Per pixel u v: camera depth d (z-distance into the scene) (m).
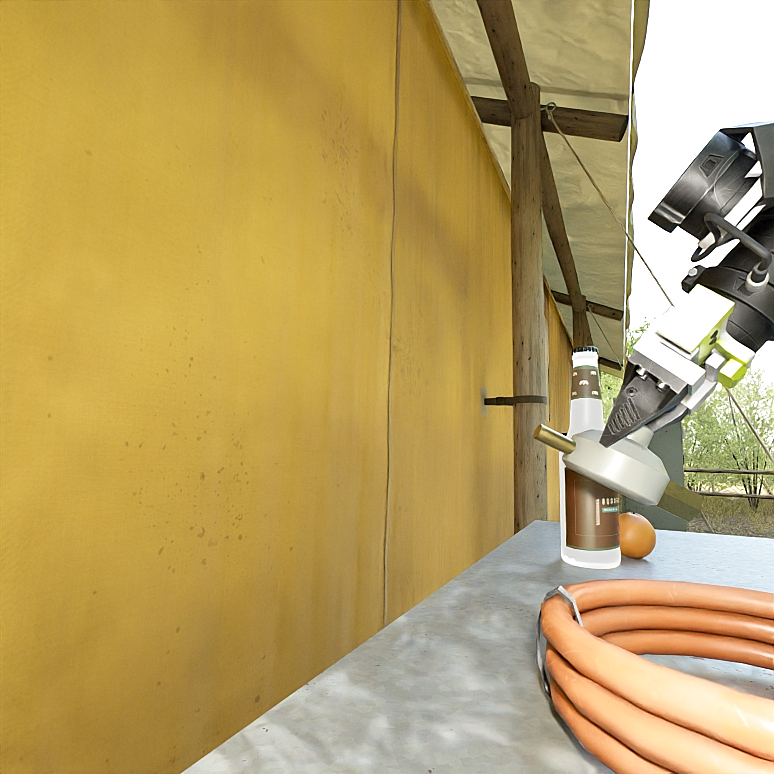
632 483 0.326
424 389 1.223
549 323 3.538
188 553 0.547
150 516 0.504
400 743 0.189
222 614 0.590
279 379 0.703
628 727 0.148
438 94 1.395
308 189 0.786
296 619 0.717
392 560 1.021
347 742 0.189
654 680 0.144
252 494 0.644
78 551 0.437
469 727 0.201
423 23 1.301
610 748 0.158
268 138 0.699
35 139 0.416
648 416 0.312
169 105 0.543
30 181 0.412
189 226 0.563
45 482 0.415
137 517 0.491
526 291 1.681
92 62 0.464
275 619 0.675
